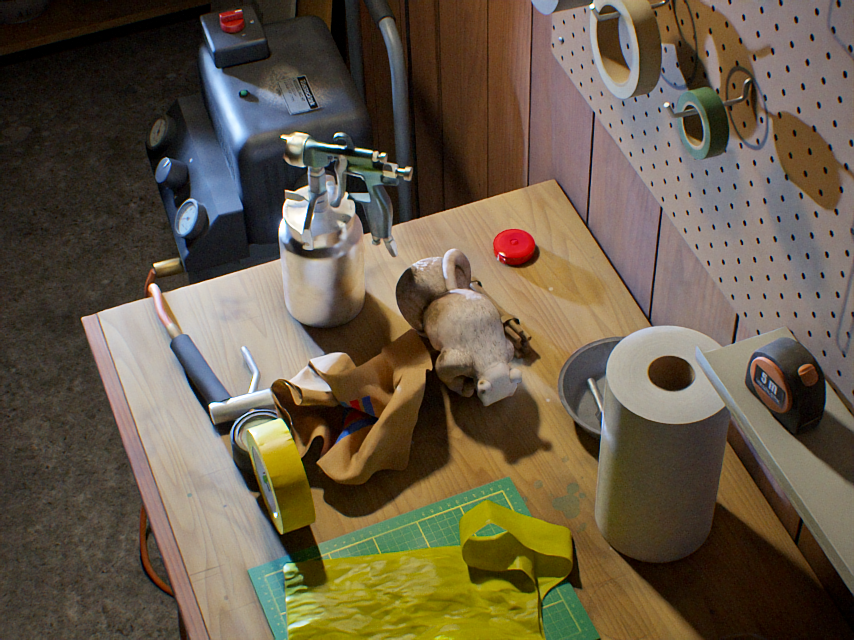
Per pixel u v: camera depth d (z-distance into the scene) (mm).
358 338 1929
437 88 2505
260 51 2314
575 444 1815
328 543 1731
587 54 1805
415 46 2553
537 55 2038
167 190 2401
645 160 1737
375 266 2007
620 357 1593
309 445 1773
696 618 1663
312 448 1821
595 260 2004
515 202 2076
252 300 1975
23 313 3205
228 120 2257
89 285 3251
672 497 1622
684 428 1542
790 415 1432
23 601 2762
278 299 1975
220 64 2308
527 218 2056
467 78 2345
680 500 1628
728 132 1446
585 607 1675
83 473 2939
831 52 1308
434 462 1804
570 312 1948
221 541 1741
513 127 2211
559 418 1840
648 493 1622
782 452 1432
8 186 3450
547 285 1978
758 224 1524
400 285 1868
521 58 2099
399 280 1873
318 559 1718
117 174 3466
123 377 1898
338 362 1797
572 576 1700
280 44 2351
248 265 2418
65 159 3502
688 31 1545
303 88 2282
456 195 2582
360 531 1740
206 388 1852
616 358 1592
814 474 1415
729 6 1451
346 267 1874
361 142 2268
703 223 1642
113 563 2808
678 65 1589
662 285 1867
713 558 1710
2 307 3217
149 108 3606
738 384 1485
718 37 1490
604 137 1904
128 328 1950
